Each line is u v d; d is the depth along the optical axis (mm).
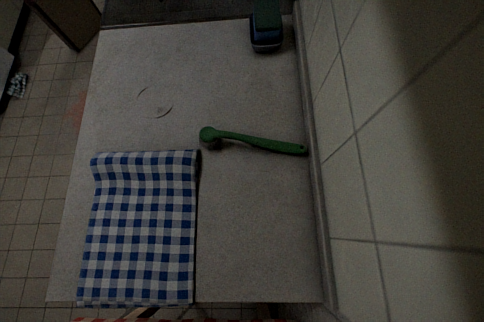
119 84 468
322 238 328
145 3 537
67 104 1577
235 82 448
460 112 121
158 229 371
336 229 298
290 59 454
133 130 434
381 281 199
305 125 402
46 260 1279
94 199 392
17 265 1283
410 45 156
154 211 380
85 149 430
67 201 403
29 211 1371
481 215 112
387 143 185
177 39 491
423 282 151
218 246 362
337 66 279
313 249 350
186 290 341
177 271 349
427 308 148
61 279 365
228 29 488
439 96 134
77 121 1531
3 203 1399
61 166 1442
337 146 286
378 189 199
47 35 1781
